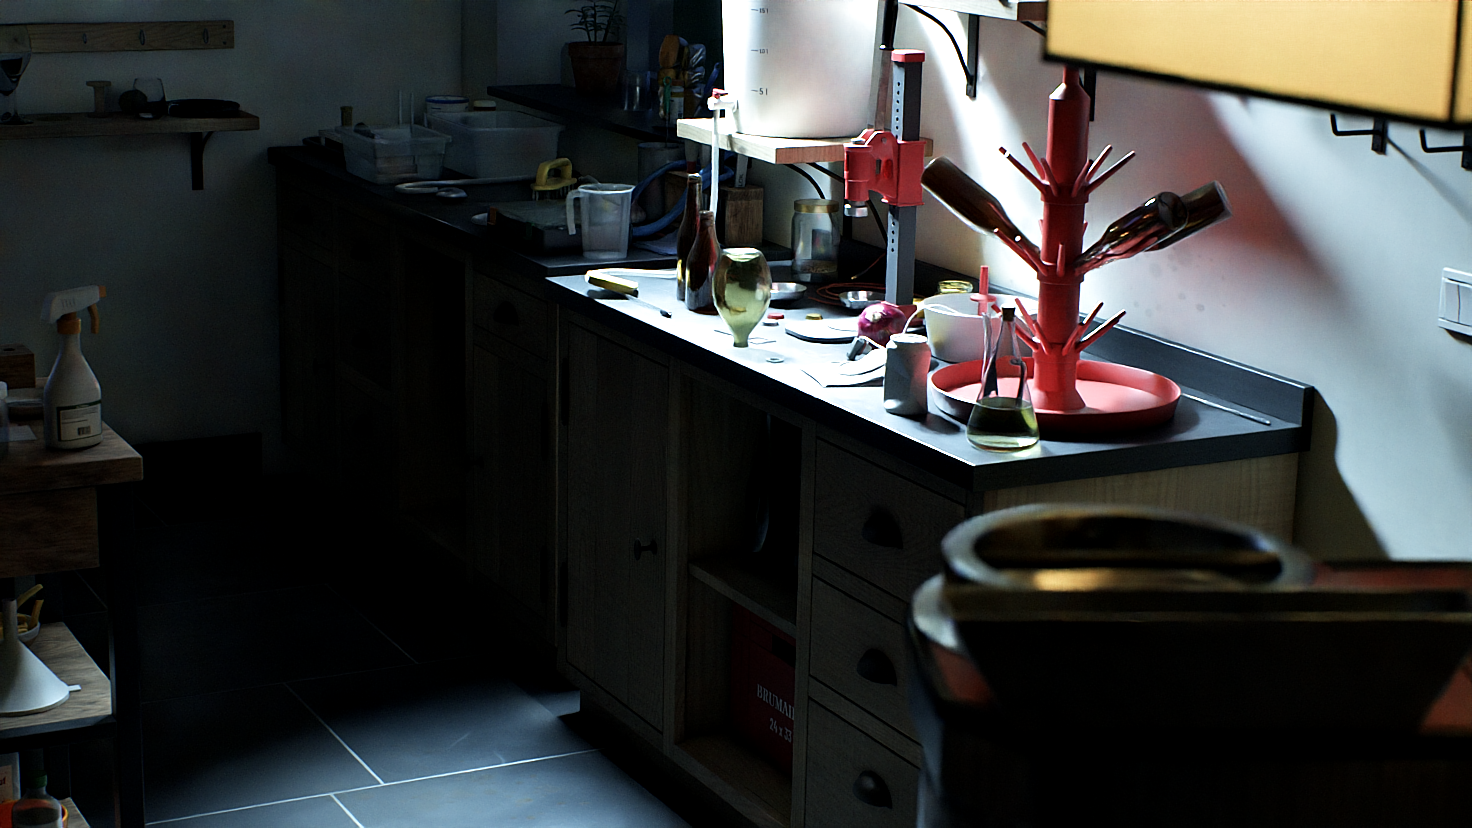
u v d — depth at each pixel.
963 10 4.080
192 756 4.709
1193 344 3.979
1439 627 1.325
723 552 4.465
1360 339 3.632
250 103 6.413
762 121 4.578
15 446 3.527
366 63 6.533
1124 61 1.422
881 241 4.808
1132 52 1.414
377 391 5.881
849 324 4.325
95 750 4.727
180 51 6.299
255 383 6.586
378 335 5.839
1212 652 1.320
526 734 4.859
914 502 3.670
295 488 6.537
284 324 6.487
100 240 6.311
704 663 4.498
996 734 1.345
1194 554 1.499
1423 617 1.323
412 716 4.939
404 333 5.731
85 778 4.592
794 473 4.498
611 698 4.718
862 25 4.567
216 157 6.403
